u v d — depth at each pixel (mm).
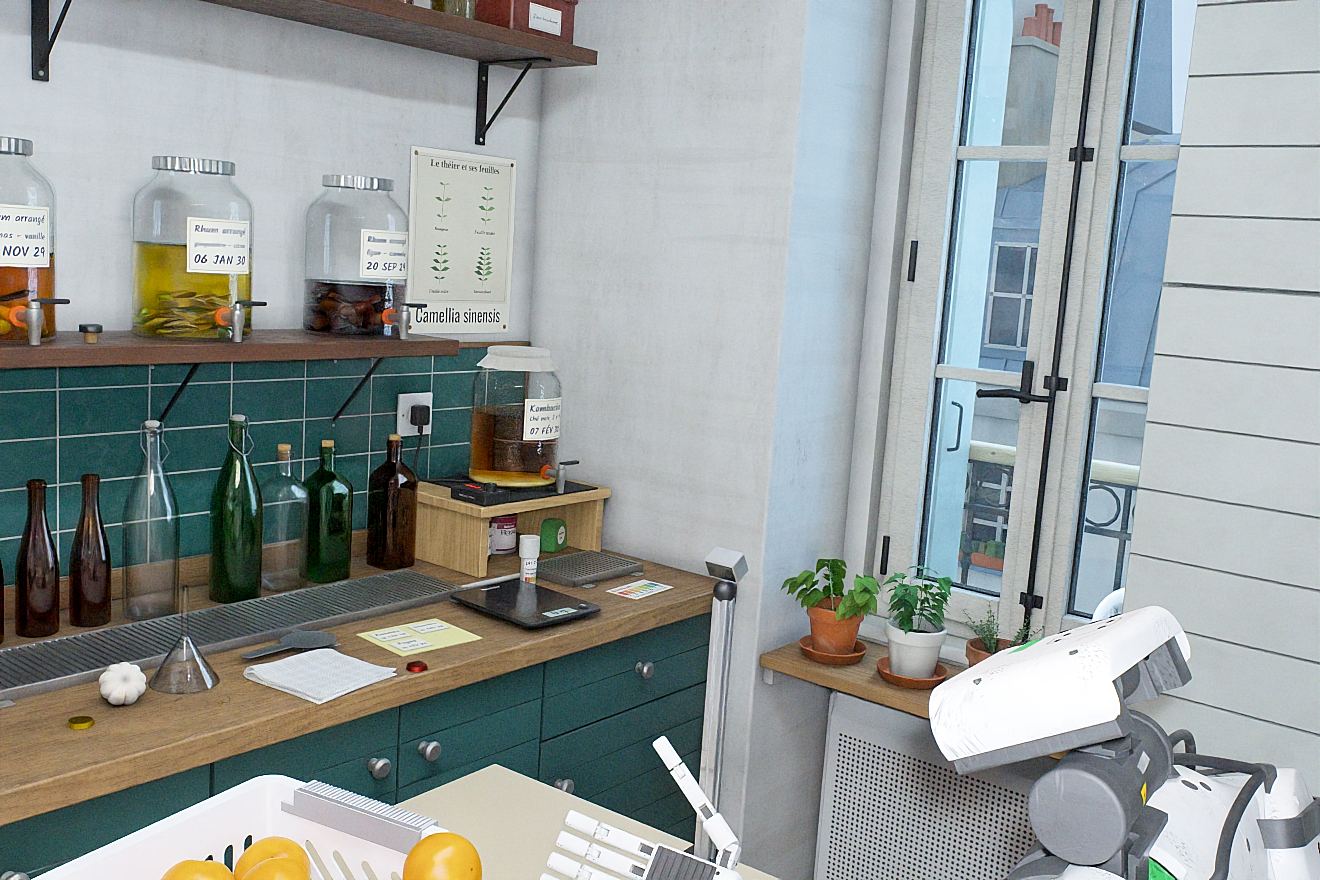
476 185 2518
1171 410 1279
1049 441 2284
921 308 2455
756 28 2276
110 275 1962
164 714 1575
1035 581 2334
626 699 2212
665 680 2296
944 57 2387
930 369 2453
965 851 2356
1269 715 1241
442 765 1881
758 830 2479
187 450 2101
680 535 2473
